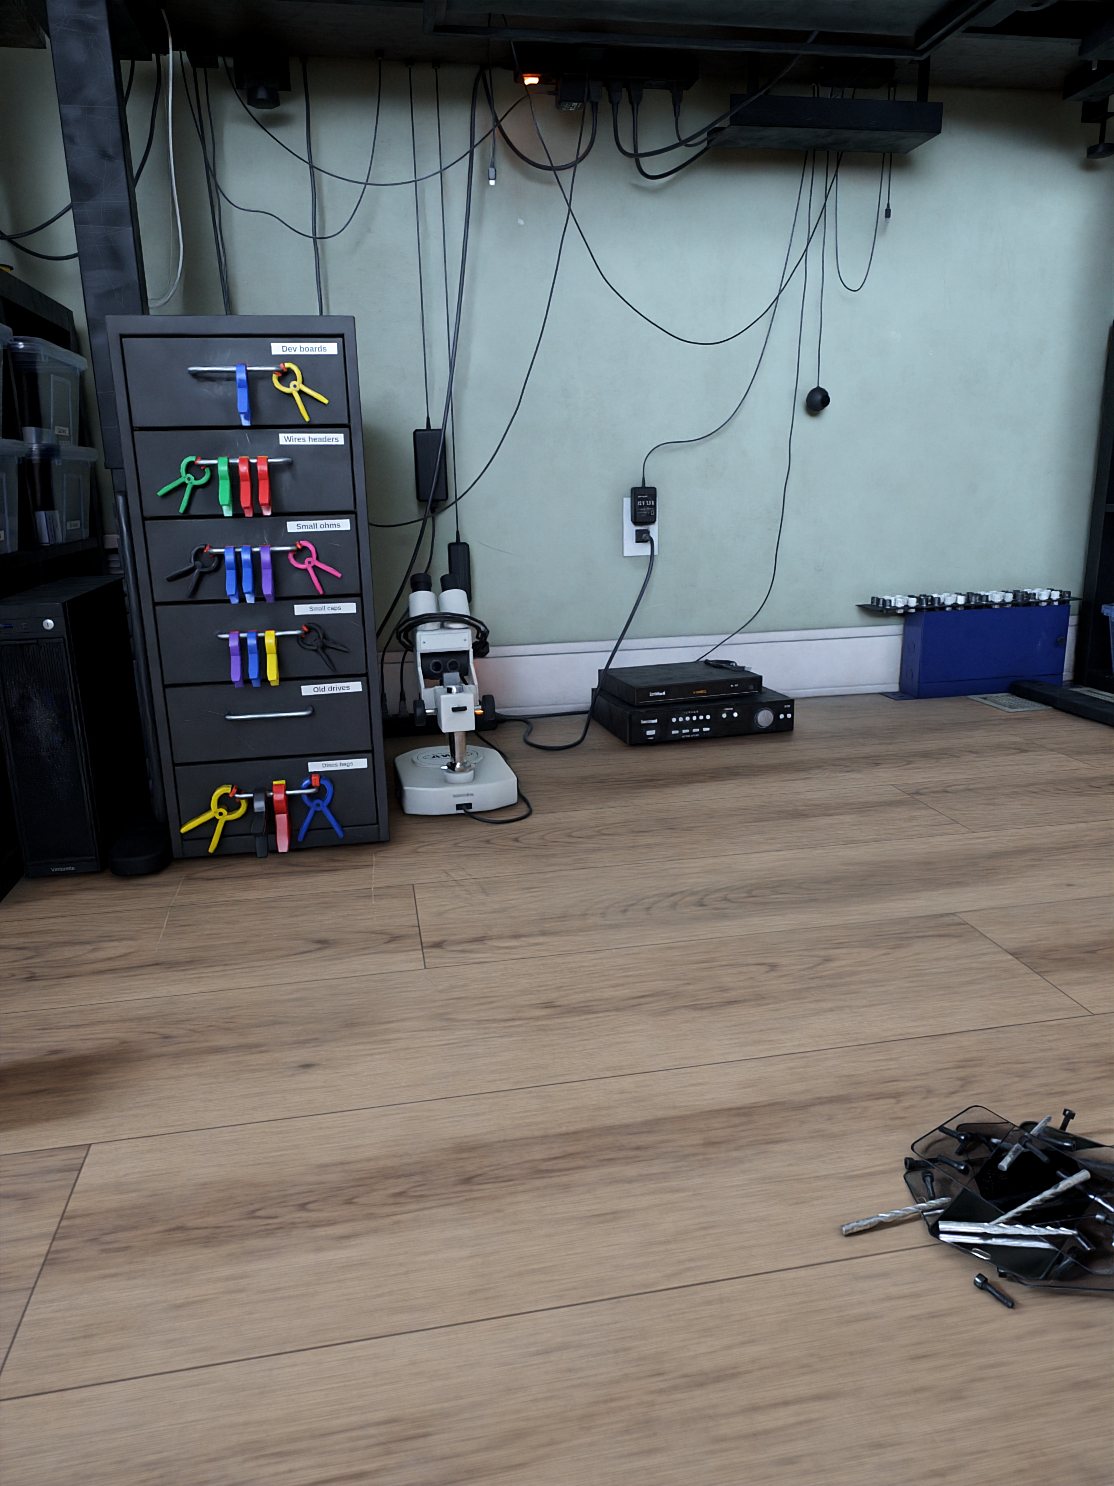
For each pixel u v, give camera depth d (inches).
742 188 76.09
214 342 46.46
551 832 55.28
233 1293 24.38
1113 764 65.17
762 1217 26.43
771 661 85.32
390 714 80.54
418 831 55.95
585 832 55.15
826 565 84.72
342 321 47.22
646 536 79.03
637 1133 29.92
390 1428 20.81
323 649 50.79
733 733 73.62
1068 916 43.52
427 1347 22.73
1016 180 79.66
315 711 51.48
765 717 73.70
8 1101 32.23
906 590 86.59
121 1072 33.67
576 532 80.23
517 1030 35.63
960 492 85.28
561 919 44.44
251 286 71.72
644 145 74.11
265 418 47.65
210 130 68.91
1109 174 80.88
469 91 71.17
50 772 49.16
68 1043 35.50
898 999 37.08
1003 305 81.96
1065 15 62.62
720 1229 26.05
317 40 64.45
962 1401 21.10
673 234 76.01
